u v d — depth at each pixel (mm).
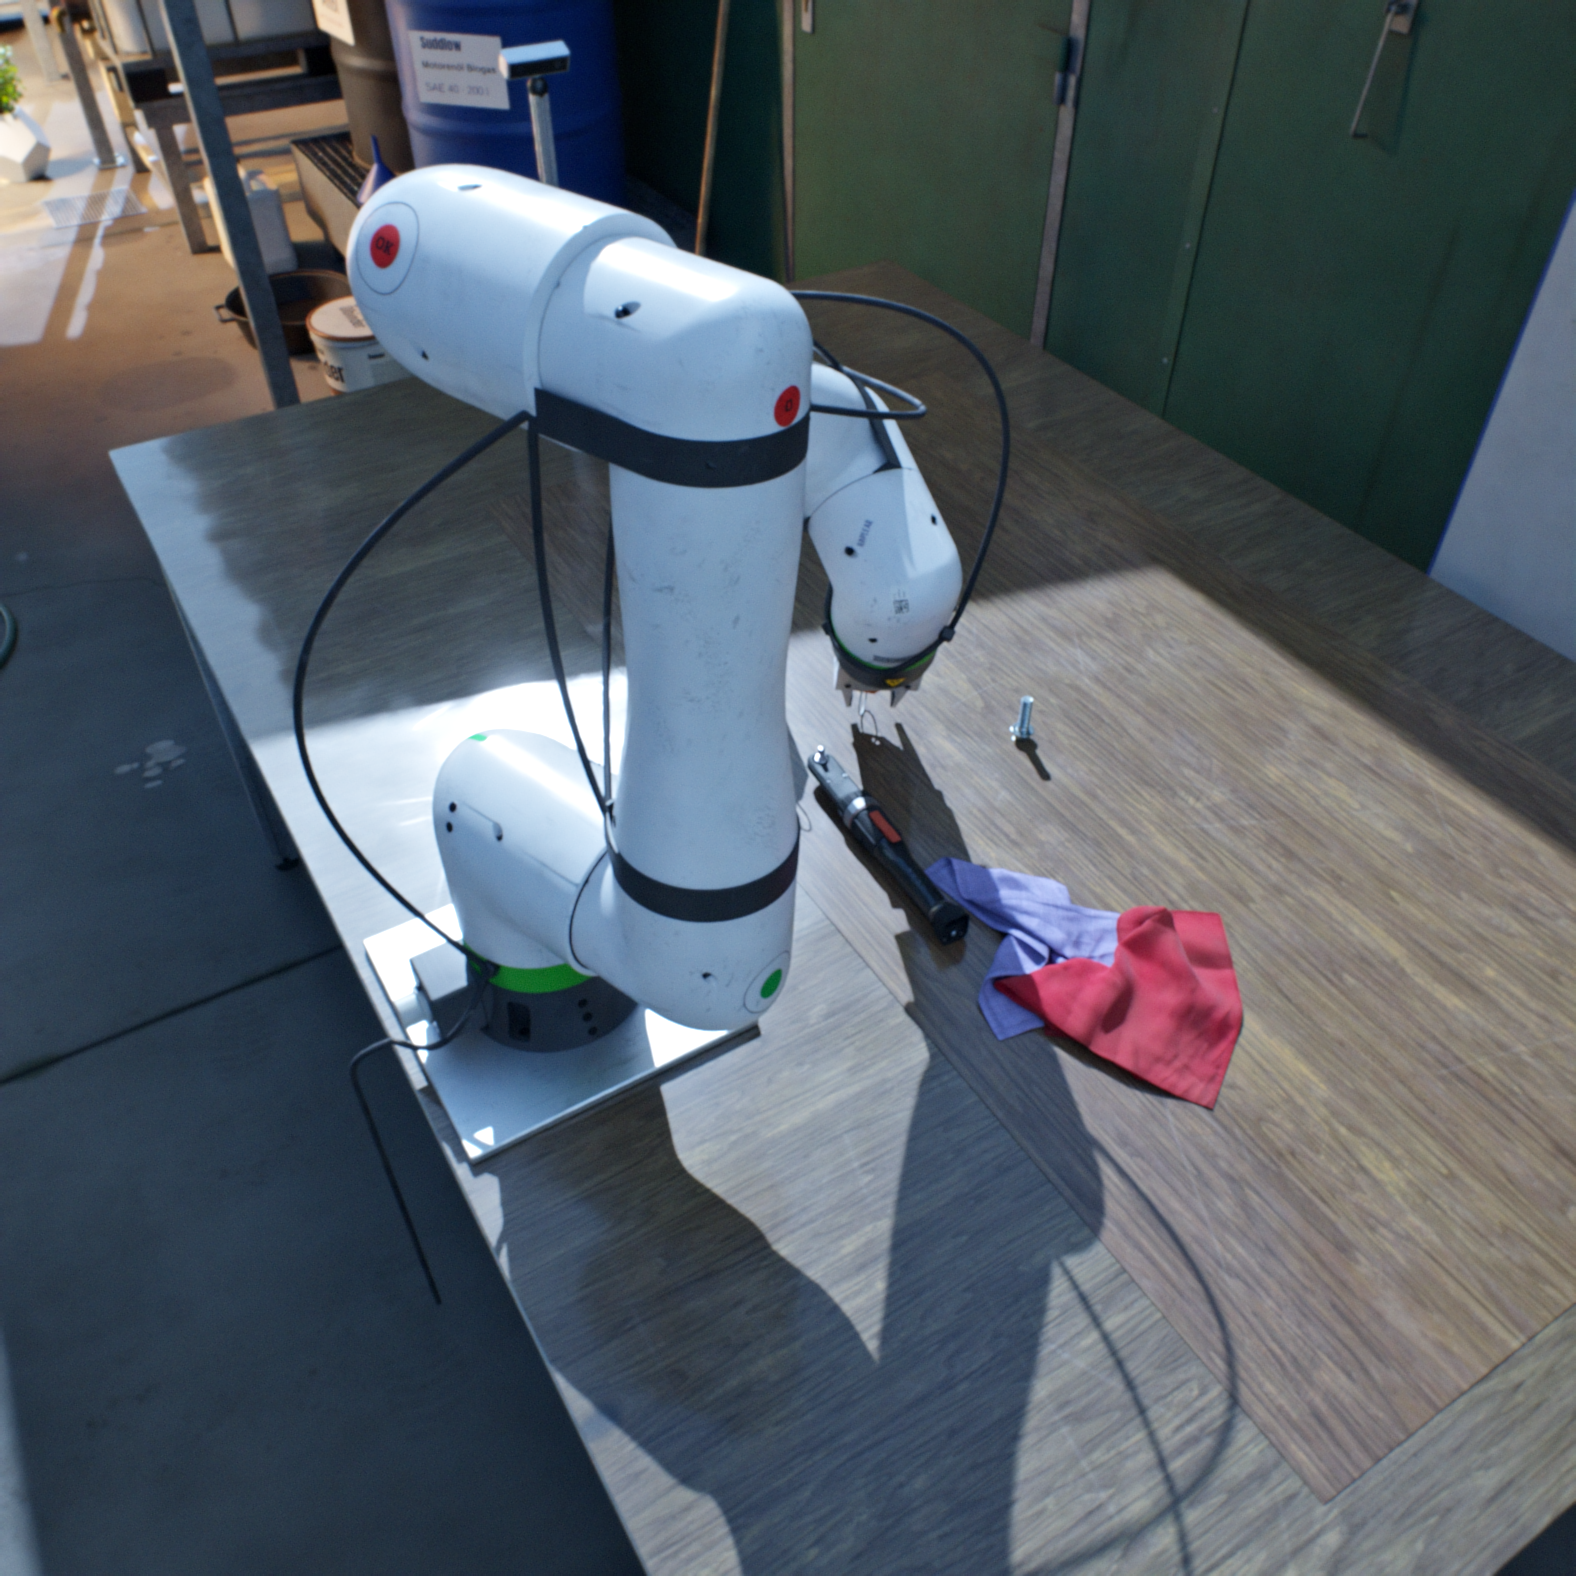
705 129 3596
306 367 3805
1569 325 1456
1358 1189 1012
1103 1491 855
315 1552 1558
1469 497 1635
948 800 1326
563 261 660
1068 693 1450
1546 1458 871
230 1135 1967
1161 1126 1052
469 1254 1830
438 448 1842
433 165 3499
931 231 2896
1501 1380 908
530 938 1009
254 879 2344
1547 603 1595
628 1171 1023
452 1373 1711
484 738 992
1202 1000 1117
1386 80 1879
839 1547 831
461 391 728
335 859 1266
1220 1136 1046
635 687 768
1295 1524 841
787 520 696
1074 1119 1057
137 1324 1758
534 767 968
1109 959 1170
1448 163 1843
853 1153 1035
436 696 1445
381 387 1976
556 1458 1635
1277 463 2292
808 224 3312
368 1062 2062
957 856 1269
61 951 2223
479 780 967
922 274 2979
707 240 3810
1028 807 1318
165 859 2380
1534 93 1712
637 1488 856
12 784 2523
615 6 3788
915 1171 1024
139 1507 1594
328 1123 1982
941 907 1178
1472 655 1502
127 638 2860
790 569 723
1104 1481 860
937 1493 854
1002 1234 986
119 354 3864
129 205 4731
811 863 1262
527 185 703
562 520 1705
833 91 3025
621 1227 989
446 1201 1889
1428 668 1484
